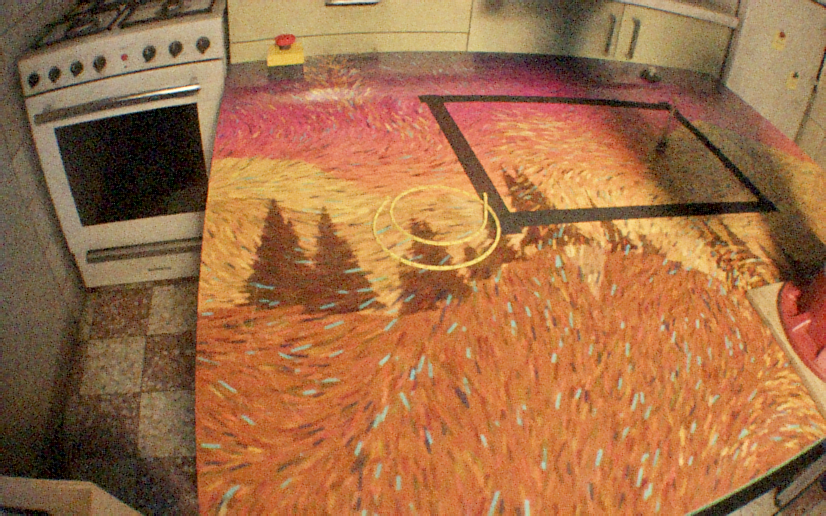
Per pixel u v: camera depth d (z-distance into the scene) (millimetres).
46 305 1169
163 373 1315
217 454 425
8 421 854
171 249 1396
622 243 682
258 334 529
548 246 665
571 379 516
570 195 753
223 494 398
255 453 431
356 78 995
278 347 520
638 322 579
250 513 389
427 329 553
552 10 1266
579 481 432
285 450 437
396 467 436
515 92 1003
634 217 729
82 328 1385
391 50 1262
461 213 700
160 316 1459
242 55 1175
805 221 788
